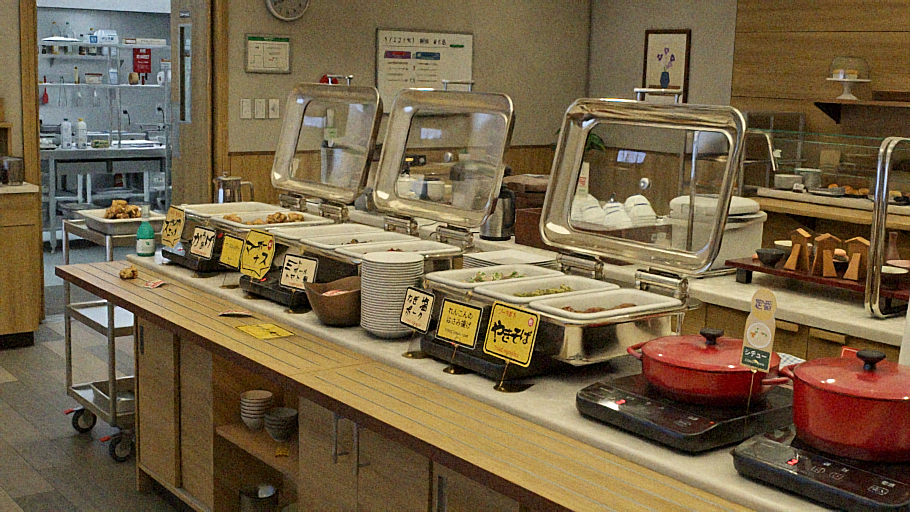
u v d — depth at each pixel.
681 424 1.948
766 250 3.823
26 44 6.025
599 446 2.010
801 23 7.093
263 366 2.500
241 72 6.846
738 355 2.051
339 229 3.420
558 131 8.189
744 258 3.908
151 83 11.527
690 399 2.032
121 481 3.994
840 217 5.905
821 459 1.768
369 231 3.314
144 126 11.375
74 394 4.409
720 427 1.936
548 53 8.360
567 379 2.386
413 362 2.485
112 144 8.992
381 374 2.453
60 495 3.846
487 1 7.932
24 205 5.644
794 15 7.129
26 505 3.749
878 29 6.671
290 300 2.977
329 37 7.189
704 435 1.913
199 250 3.394
